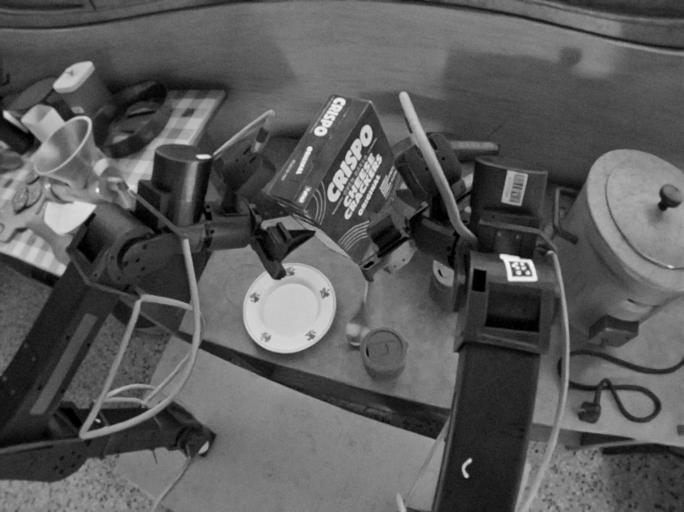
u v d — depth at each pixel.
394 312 0.745
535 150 0.802
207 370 0.741
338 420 0.676
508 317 0.252
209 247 0.425
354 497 0.609
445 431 0.452
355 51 0.718
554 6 0.519
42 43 0.849
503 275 0.255
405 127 0.870
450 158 0.344
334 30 0.683
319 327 0.727
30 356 0.293
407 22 0.626
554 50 0.573
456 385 0.265
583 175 0.810
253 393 0.713
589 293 0.562
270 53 0.770
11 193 0.835
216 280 0.817
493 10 0.567
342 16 0.649
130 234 0.324
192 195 0.372
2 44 0.894
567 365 0.325
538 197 0.291
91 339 0.332
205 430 0.658
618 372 0.633
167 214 0.370
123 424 0.350
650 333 0.655
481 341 0.242
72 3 0.779
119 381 1.367
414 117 0.269
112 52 0.836
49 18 0.790
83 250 0.330
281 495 0.620
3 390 0.284
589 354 0.654
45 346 0.293
